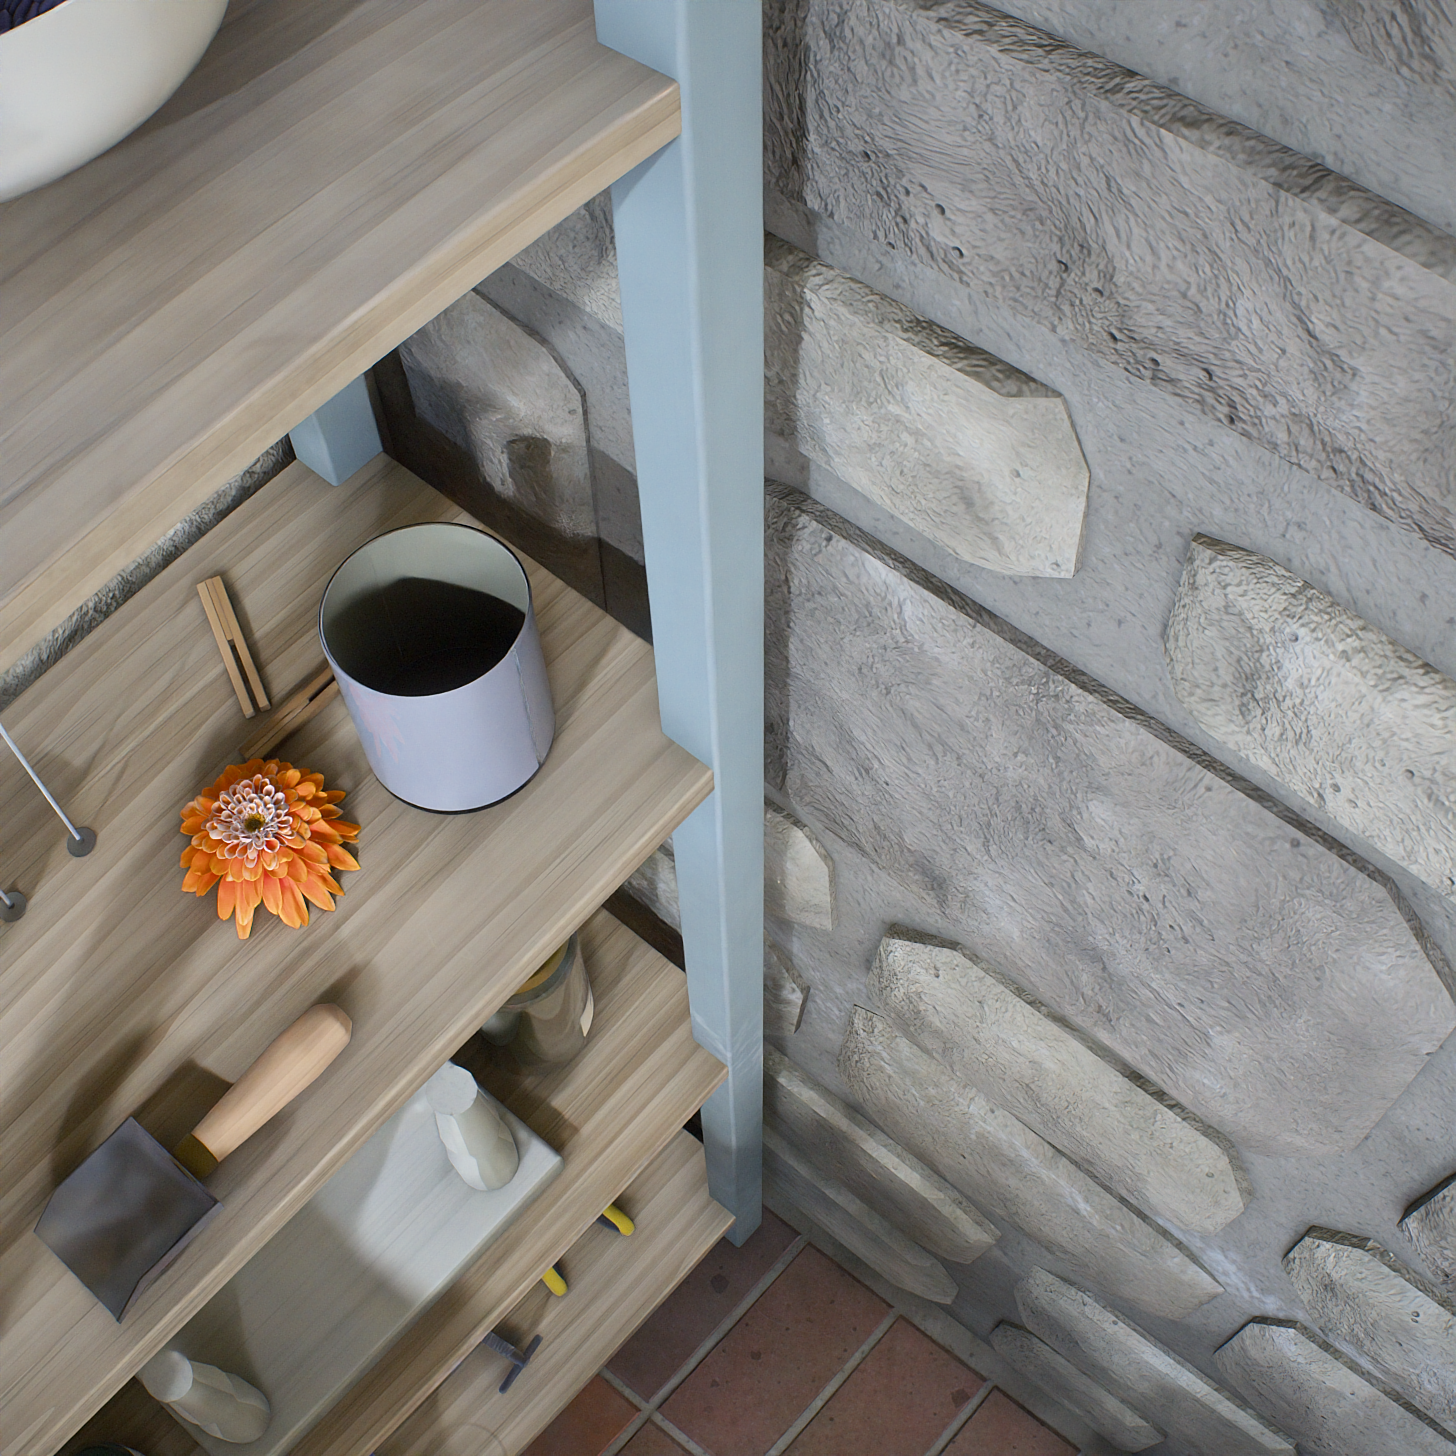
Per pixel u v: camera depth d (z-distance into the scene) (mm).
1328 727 534
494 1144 991
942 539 624
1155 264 453
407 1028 702
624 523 837
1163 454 529
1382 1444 950
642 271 520
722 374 553
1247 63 398
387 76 446
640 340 550
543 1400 1363
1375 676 507
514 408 802
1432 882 547
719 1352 1498
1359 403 433
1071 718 647
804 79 502
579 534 864
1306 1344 939
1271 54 390
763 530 652
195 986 712
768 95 519
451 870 740
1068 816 695
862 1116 1252
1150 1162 885
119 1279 637
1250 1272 944
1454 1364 795
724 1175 1356
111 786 766
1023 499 579
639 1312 1404
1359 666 509
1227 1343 1041
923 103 473
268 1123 680
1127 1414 1314
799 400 625
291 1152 673
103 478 371
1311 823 607
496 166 423
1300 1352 942
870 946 1001
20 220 421
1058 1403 1431
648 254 511
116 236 415
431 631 781
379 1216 1033
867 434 612
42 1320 633
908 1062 1068
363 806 758
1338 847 601
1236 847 626
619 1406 1472
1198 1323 1068
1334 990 640
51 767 772
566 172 426
